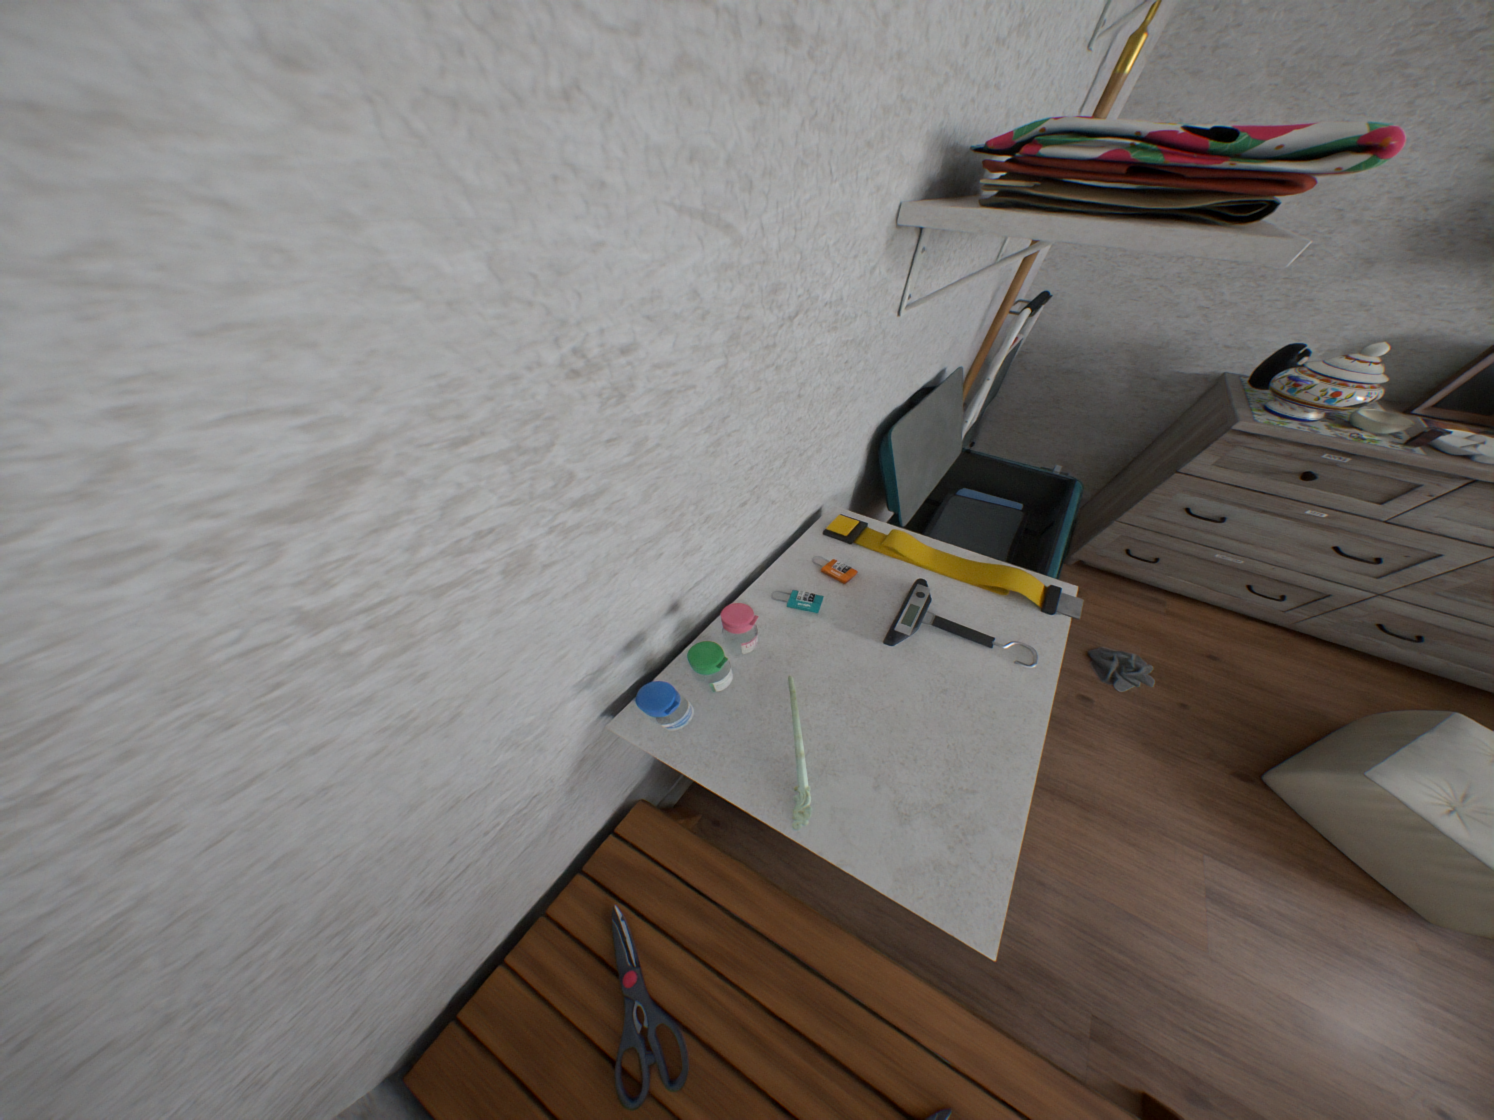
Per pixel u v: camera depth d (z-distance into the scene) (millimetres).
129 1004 189
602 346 206
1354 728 1162
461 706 260
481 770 313
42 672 117
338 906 266
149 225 95
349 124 110
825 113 244
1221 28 883
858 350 476
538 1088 468
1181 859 995
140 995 191
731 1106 466
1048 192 358
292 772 193
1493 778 905
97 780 139
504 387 179
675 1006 518
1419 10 782
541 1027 501
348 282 125
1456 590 1133
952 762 410
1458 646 1244
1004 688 471
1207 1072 759
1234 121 962
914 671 482
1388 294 1053
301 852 221
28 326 90
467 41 119
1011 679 480
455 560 203
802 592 541
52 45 78
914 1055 499
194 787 164
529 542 235
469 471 186
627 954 544
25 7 75
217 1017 234
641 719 426
